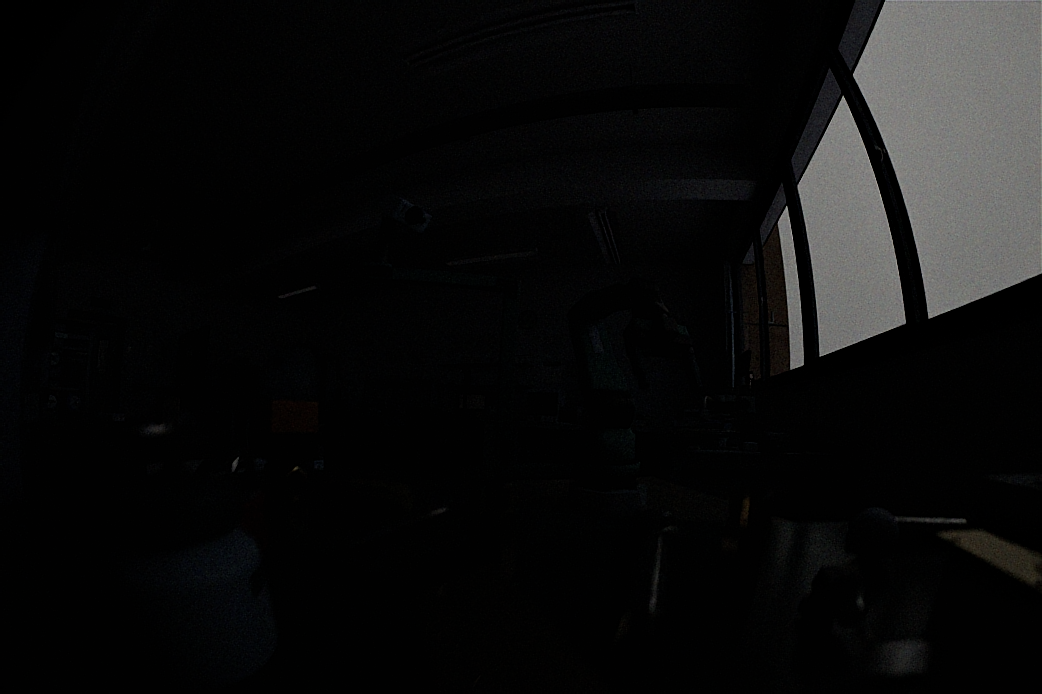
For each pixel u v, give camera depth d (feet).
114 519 0.187
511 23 3.437
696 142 7.519
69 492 0.459
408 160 8.415
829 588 0.428
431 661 0.305
